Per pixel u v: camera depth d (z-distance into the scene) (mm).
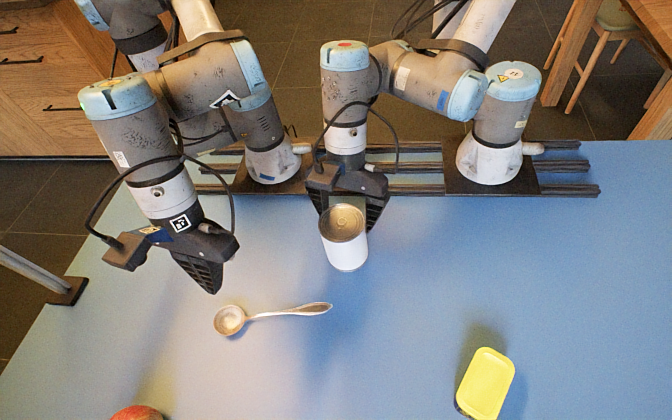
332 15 2867
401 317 590
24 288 1632
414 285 621
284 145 744
